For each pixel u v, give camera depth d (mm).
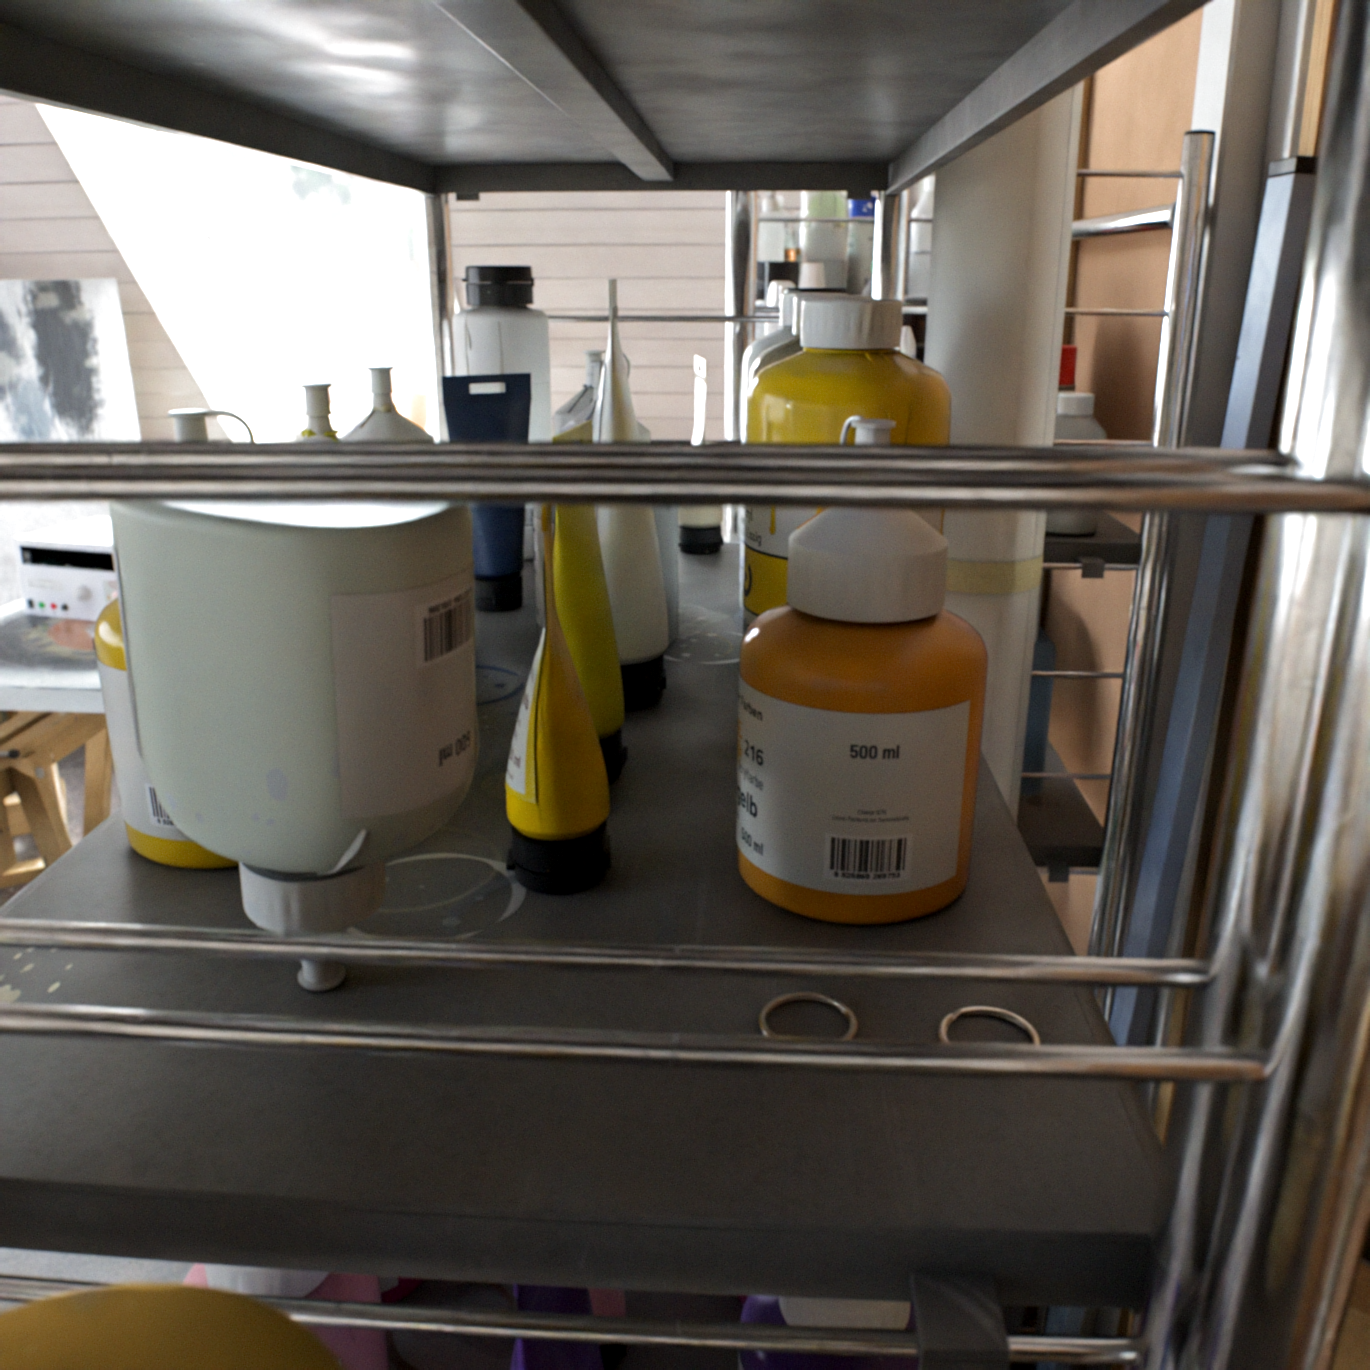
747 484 178
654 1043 212
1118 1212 284
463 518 313
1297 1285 208
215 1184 292
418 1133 311
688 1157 303
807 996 369
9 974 381
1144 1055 207
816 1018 361
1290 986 198
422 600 302
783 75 523
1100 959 236
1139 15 298
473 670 334
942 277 898
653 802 511
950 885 419
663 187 926
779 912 422
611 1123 316
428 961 243
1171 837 997
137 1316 162
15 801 3237
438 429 1004
